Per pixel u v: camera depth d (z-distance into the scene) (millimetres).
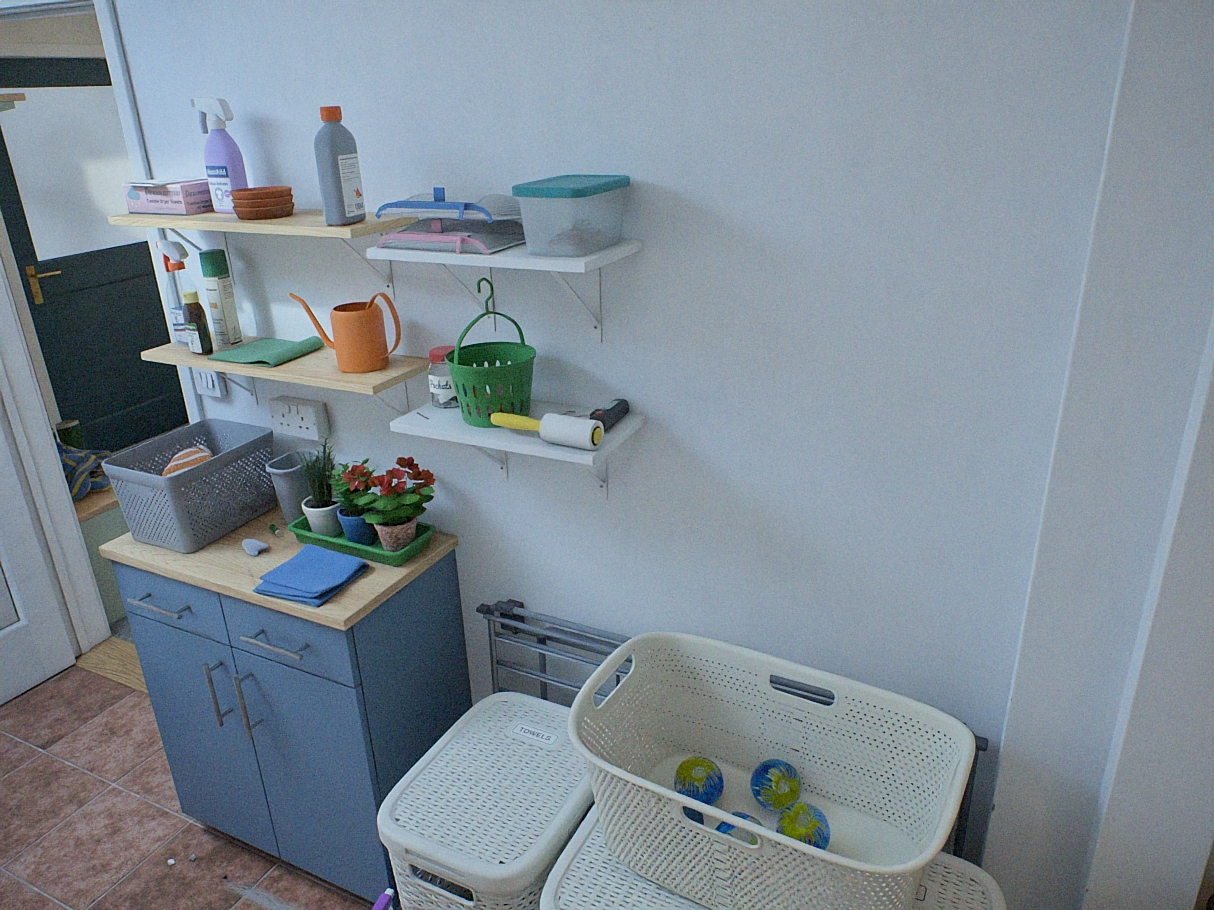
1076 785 1427
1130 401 1190
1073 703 1380
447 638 2074
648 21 1419
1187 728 1236
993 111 1246
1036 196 1260
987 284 1330
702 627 1806
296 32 1736
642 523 1781
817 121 1357
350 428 2066
